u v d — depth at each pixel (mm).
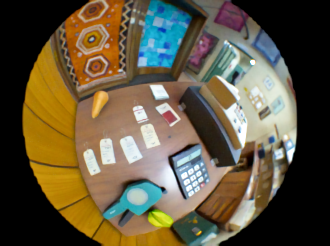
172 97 414
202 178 213
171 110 360
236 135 194
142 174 205
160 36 1020
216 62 1665
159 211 132
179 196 183
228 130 224
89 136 209
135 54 1135
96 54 630
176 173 216
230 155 202
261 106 772
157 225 79
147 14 454
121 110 299
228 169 1165
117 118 277
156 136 283
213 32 946
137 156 231
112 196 134
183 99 368
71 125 179
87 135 207
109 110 284
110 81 1244
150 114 325
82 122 220
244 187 348
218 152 255
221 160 242
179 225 352
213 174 248
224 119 233
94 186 128
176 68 1917
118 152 220
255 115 1006
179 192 192
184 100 364
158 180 206
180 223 392
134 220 95
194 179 212
